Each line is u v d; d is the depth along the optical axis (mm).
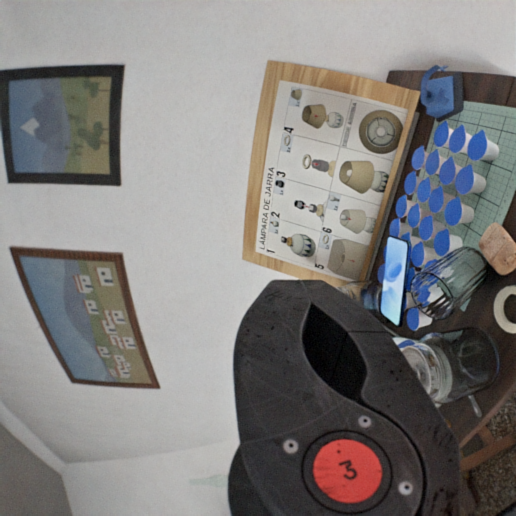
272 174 639
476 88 408
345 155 602
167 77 484
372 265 702
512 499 1032
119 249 610
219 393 1021
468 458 1002
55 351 611
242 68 545
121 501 918
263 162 630
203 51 491
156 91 488
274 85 555
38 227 467
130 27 389
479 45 715
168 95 505
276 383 79
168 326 782
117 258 605
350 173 617
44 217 468
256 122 593
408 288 505
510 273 352
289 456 61
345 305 128
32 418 664
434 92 458
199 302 788
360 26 589
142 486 999
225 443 1213
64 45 327
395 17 603
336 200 646
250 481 59
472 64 741
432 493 59
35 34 273
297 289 134
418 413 83
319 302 126
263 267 820
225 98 563
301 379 83
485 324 383
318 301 127
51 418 716
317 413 75
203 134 582
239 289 823
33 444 689
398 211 541
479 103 400
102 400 800
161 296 726
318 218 669
